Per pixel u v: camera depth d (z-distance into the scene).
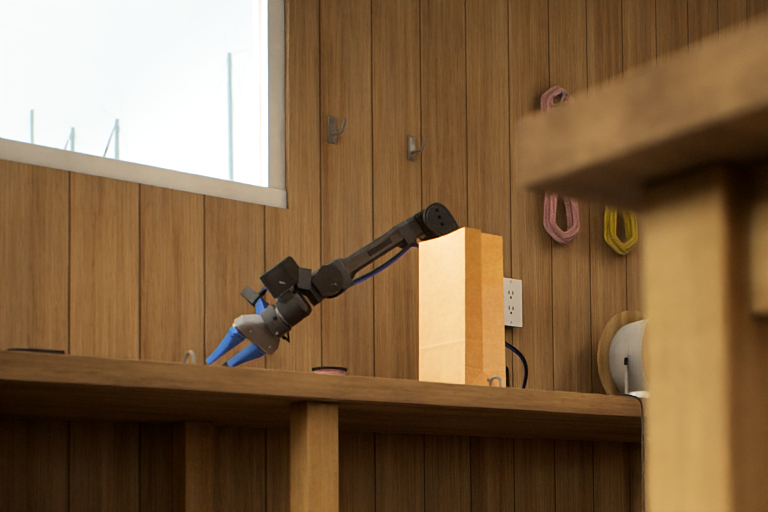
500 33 2.986
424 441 2.781
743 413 0.612
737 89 0.537
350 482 2.643
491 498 2.907
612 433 2.820
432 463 2.793
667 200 0.638
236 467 2.463
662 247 0.641
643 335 2.912
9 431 2.168
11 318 2.179
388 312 2.728
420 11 2.824
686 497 0.624
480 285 2.248
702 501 0.615
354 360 2.663
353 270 2.367
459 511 2.840
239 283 2.484
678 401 0.630
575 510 3.090
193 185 2.436
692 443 0.621
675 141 0.577
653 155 0.599
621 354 3.009
